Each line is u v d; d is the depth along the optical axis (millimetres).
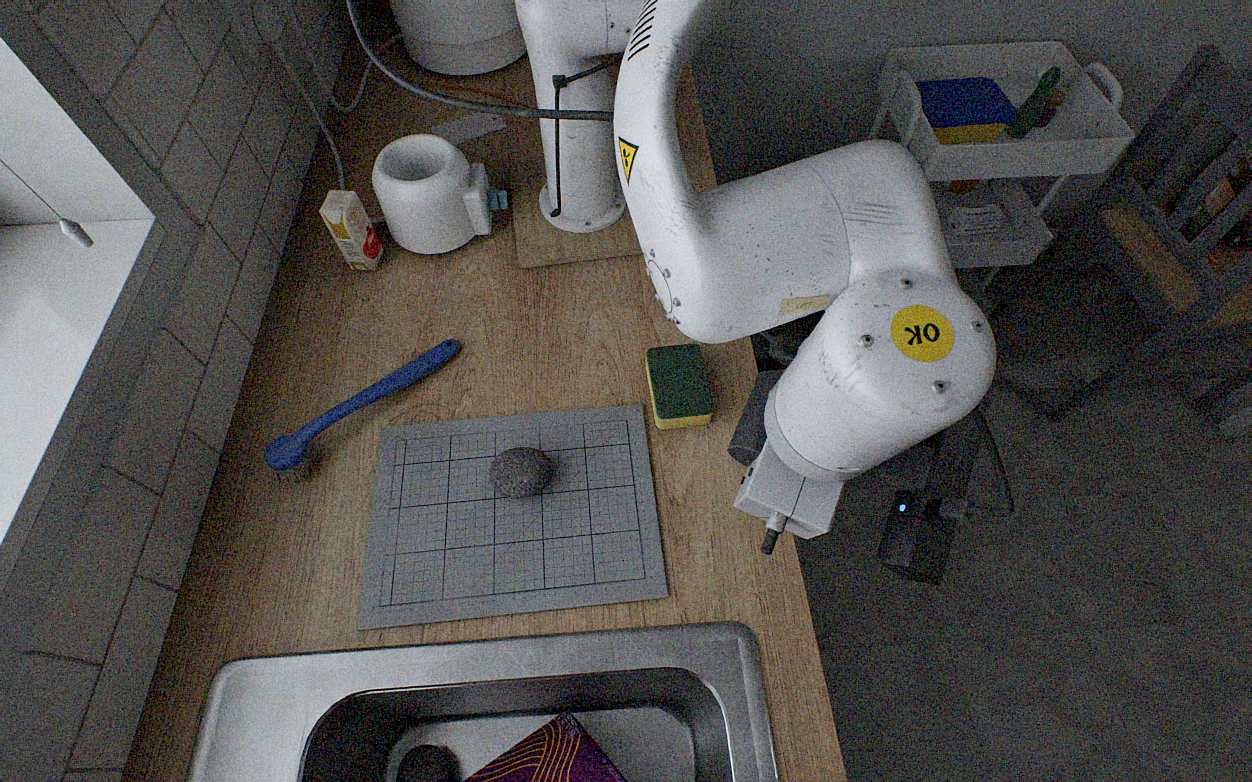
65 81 518
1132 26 1449
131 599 546
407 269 829
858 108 1584
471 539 629
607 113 337
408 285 815
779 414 344
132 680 541
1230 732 1336
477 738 687
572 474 667
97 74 542
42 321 546
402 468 671
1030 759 1308
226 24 744
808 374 288
